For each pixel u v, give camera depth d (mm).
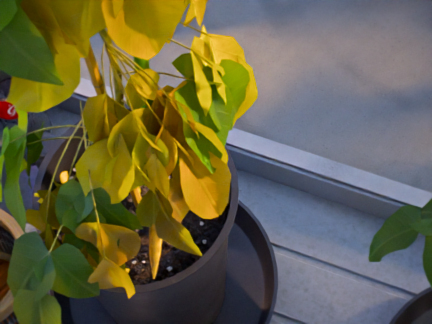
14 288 649
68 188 606
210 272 764
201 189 599
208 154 577
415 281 926
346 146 1837
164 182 587
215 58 582
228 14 1991
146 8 407
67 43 411
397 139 1837
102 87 582
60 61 433
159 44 438
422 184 1792
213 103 570
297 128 1861
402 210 640
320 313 917
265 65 1930
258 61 1935
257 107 1888
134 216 617
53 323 621
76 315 927
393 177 1802
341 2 1987
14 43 401
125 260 635
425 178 1797
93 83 576
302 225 959
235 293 927
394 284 926
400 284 925
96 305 931
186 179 579
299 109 1880
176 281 694
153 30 425
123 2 395
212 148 579
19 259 633
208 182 599
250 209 970
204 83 548
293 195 974
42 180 739
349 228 954
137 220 620
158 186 598
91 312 928
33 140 641
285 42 1952
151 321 808
